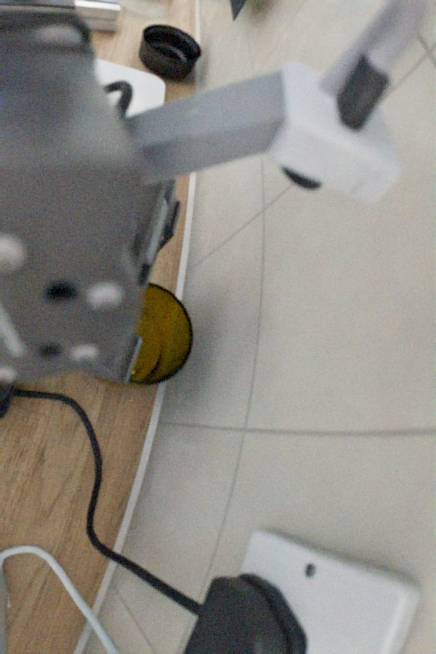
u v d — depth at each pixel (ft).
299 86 0.262
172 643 0.460
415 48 0.304
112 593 0.784
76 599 0.703
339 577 0.235
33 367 0.310
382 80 0.183
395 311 0.325
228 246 0.886
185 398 0.874
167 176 0.384
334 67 0.236
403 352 0.296
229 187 0.962
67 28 0.351
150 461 0.938
